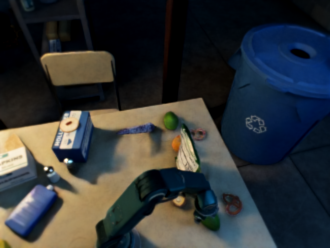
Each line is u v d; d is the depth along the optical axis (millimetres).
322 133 2112
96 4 3457
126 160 1008
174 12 1262
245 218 877
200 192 636
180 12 1271
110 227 571
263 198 1699
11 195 889
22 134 1066
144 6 3492
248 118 1569
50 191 872
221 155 1047
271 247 819
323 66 1322
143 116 1169
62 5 1657
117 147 1047
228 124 1835
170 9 1251
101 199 896
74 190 913
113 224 562
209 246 811
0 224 823
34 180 931
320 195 1735
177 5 1237
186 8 1263
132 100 2255
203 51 2831
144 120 1153
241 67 1474
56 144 914
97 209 872
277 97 1303
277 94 1291
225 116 1918
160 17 3306
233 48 2904
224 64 2688
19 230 783
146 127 1054
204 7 3568
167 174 539
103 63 1352
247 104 1520
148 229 836
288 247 1500
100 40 2871
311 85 1203
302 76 1255
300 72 1276
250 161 1851
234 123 1735
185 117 1178
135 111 1187
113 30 3030
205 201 615
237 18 3398
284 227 1577
